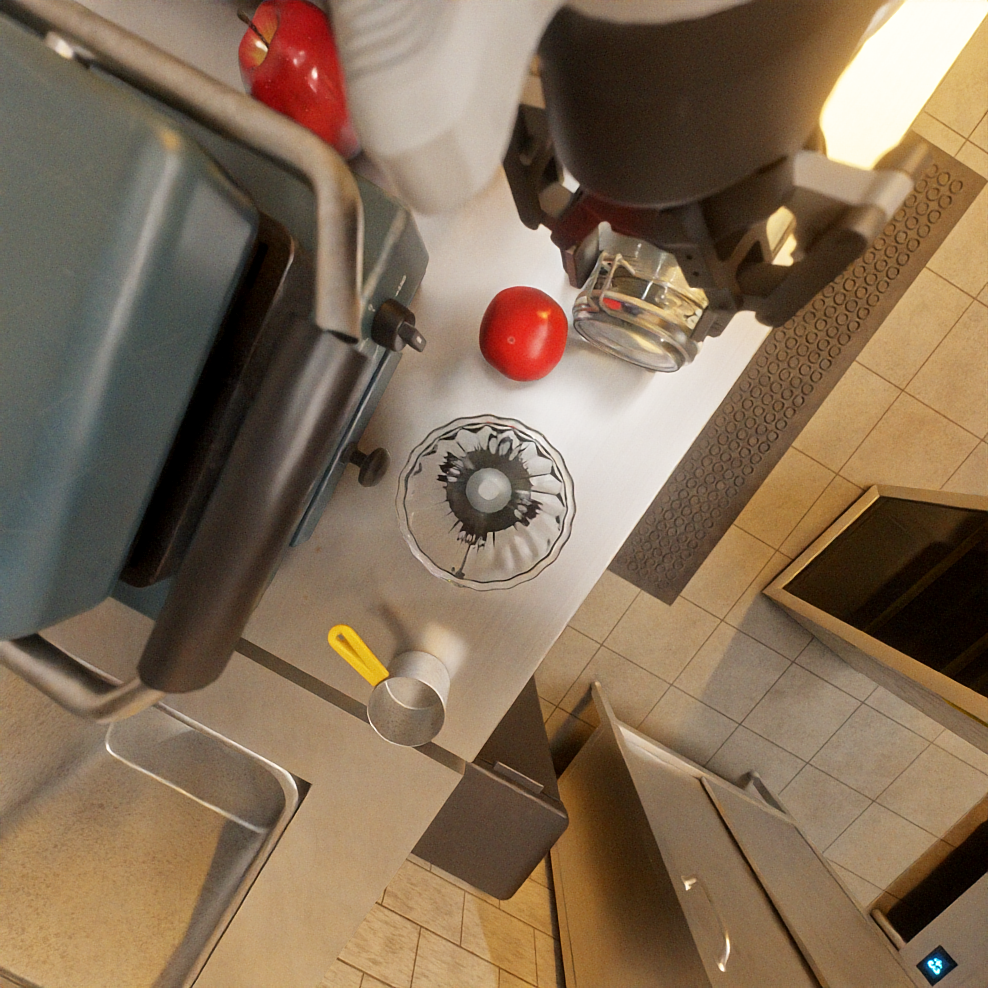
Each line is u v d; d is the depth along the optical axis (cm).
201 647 12.6
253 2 25.9
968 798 130.9
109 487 14.1
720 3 5.8
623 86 7.3
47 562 13.5
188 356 14.1
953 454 111.7
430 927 78.9
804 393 110.4
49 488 12.5
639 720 133.2
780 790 134.7
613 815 92.1
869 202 9.9
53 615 14.8
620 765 98.5
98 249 10.8
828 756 131.3
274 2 20.5
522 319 22.2
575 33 7.0
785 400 111.2
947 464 112.3
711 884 78.9
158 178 10.7
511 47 6.3
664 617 125.9
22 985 45.0
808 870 97.8
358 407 26.0
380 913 76.6
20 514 12.5
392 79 5.7
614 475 30.2
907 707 126.4
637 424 29.4
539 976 81.2
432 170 6.6
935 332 106.3
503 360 23.8
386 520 31.9
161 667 12.5
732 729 131.6
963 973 116.3
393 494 31.5
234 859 63.6
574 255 19.0
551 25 7.3
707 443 114.7
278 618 34.2
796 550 119.4
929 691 75.0
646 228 14.4
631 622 126.9
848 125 25.2
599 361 28.7
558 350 24.0
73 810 58.9
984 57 94.9
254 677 35.4
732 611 124.1
